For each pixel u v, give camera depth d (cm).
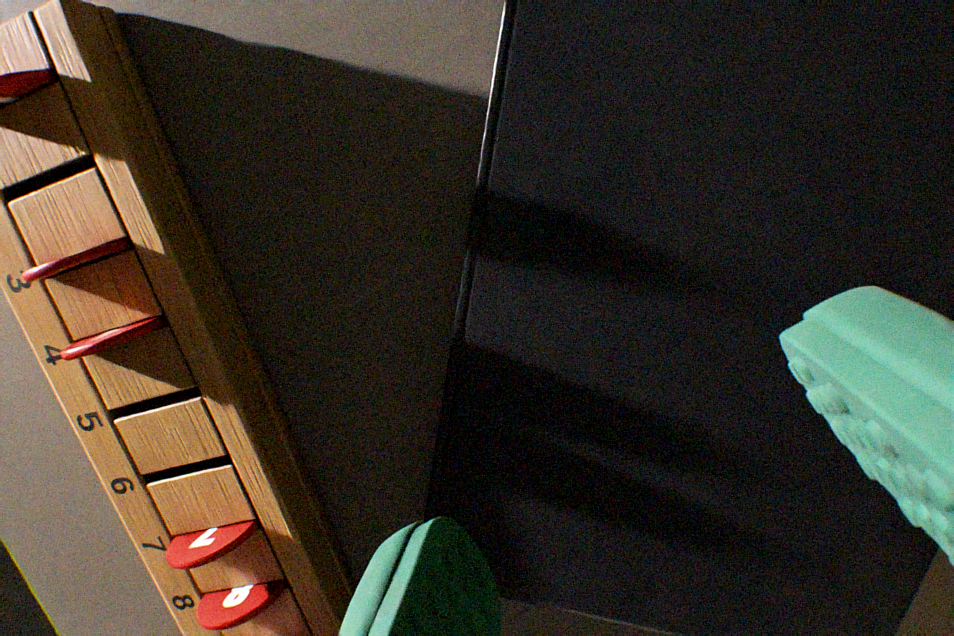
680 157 16.9
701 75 16.2
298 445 22.8
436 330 20.6
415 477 22.5
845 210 16.7
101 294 19.3
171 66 19.1
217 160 19.9
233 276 21.0
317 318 21.1
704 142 16.7
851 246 17.0
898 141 16.0
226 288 20.8
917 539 19.4
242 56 18.7
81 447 24.3
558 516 21.0
